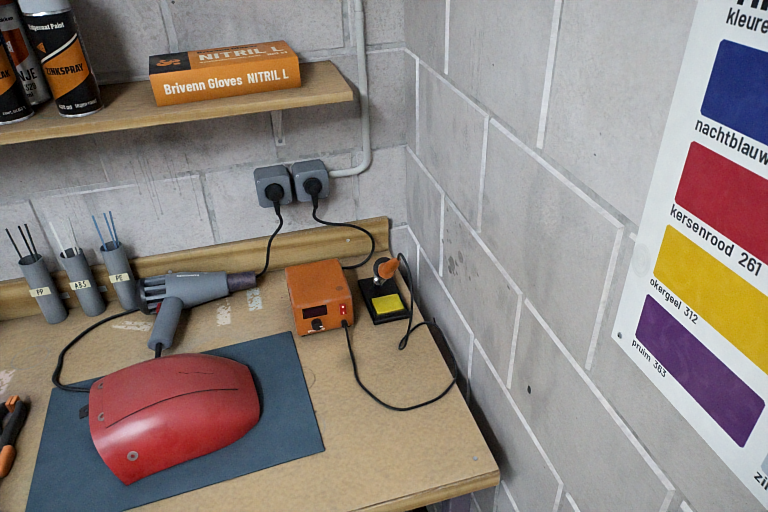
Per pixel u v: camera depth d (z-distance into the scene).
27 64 0.895
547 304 0.716
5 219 1.089
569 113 0.591
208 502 0.822
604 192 0.556
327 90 0.935
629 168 0.512
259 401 0.973
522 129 0.697
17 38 0.872
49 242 1.143
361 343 1.090
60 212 1.111
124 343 1.112
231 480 0.851
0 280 1.153
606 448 0.639
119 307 1.207
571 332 0.669
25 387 1.023
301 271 1.150
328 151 1.201
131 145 1.078
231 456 0.882
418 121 1.126
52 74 0.830
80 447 0.906
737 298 0.413
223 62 0.907
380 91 1.155
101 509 0.815
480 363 1.009
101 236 1.098
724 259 0.418
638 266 0.518
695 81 0.415
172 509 0.815
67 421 0.951
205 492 0.836
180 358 0.939
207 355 0.983
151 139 1.082
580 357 0.659
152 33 0.985
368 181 1.261
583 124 0.570
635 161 0.502
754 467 0.426
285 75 0.935
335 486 0.837
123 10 0.954
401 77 1.151
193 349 1.091
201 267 1.240
